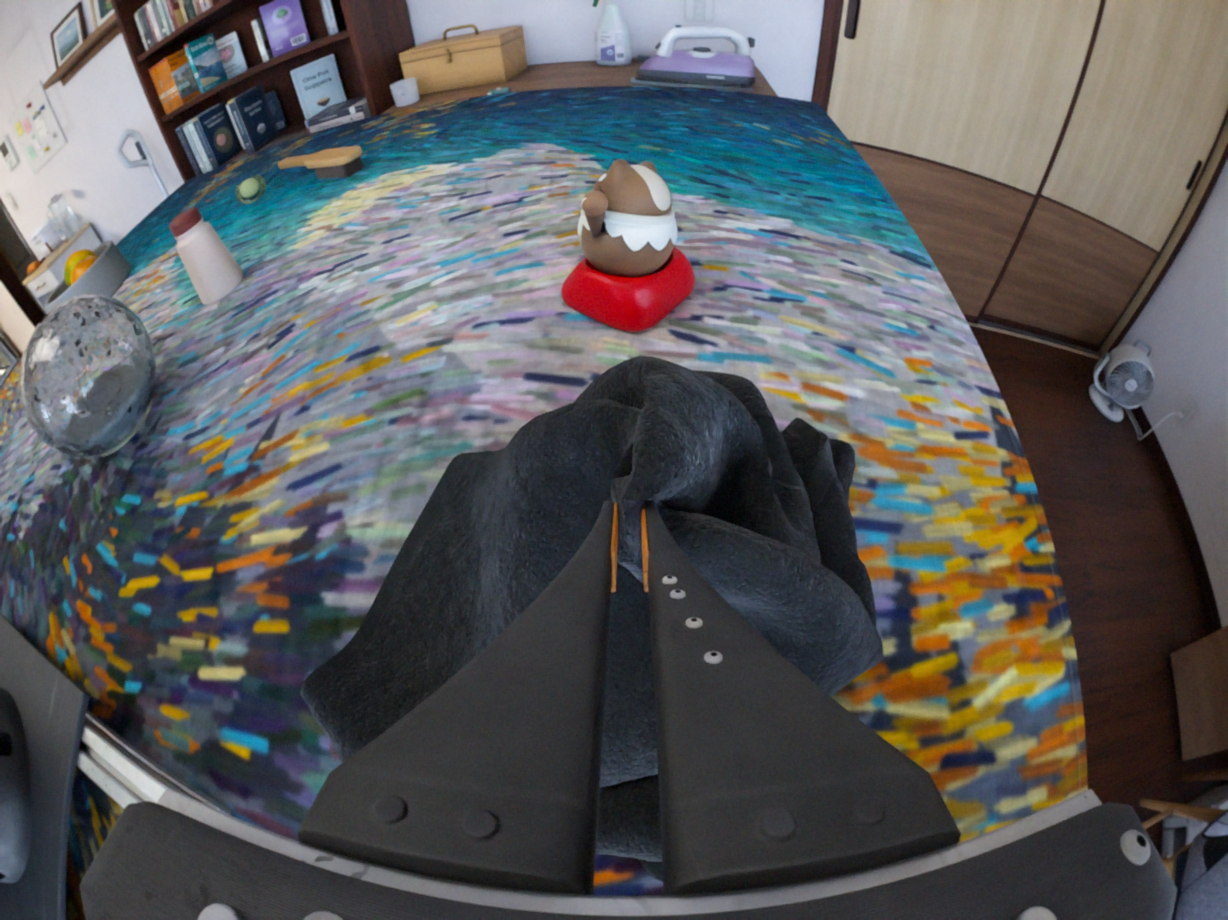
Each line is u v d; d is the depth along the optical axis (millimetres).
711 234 406
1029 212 1122
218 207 618
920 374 310
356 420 305
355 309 374
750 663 81
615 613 192
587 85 836
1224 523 818
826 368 313
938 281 375
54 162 930
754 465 204
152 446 308
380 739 63
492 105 702
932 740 186
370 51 799
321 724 183
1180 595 913
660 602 104
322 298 390
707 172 485
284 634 226
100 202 1206
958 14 694
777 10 838
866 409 293
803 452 259
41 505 282
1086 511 1122
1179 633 849
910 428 284
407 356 335
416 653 217
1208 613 838
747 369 313
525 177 493
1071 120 819
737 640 88
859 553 242
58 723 147
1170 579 951
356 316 368
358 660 212
